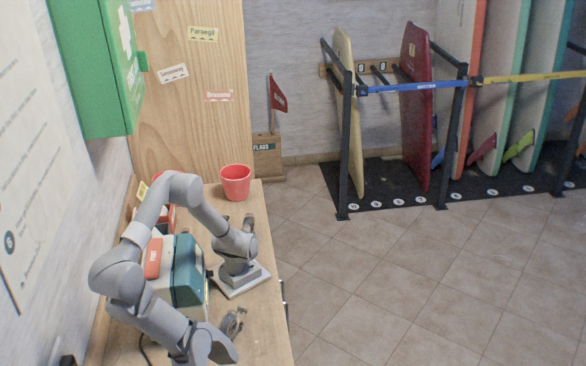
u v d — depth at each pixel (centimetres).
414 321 236.3
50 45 103.4
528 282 256.5
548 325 232.2
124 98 116.0
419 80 292.8
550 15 278.8
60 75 107.9
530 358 216.9
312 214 312.2
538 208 311.5
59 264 96.7
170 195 96.2
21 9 88.8
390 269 267.4
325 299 249.9
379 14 315.8
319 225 302.3
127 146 169.8
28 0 93.7
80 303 106.7
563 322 233.5
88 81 112.7
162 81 160.3
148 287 88.7
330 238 291.3
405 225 300.1
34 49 93.1
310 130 352.9
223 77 162.5
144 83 144.2
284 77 329.2
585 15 335.8
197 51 156.8
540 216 304.4
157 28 151.4
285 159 361.8
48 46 102.1
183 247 119.6
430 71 281.3
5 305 73.6
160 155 174.3
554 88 293.2
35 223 86.0
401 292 252.7
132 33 132.4
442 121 331.7
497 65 296.3
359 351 222.4
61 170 101.4
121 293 80.4
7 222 75.6
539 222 299.3
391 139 366.3
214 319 122.9
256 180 178.0
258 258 141.9
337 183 340.9
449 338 227.2
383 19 317.9
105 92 114.6
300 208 318.1
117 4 116.4
